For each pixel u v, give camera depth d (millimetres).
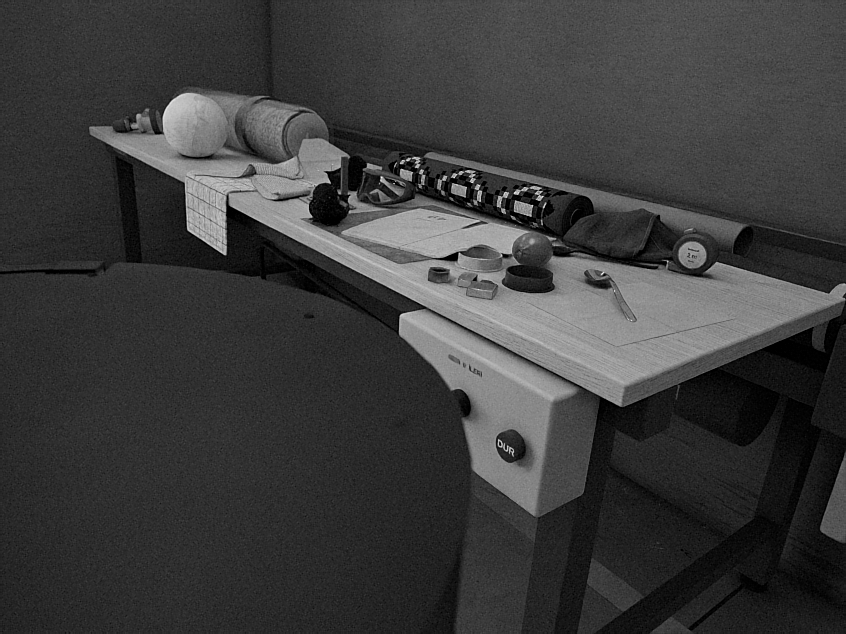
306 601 192
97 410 283
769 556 1481
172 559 204
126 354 335
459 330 903
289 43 3067
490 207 1383
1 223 2771
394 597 195
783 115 1420
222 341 357
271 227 1336
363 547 214
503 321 849
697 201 1610
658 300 962
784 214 1454
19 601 186
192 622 183
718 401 1310
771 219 1478
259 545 212
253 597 192
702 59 1539
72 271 454
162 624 181
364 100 2664
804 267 1247
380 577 203
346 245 1140
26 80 2664
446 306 923
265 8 3149
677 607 1240
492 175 1410
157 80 2961
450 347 866
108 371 317
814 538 1528
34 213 2833
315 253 1310
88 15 2722
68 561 201
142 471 245
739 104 1490
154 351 341
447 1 2182
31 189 2798
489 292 920
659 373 736
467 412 854
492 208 1380
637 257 1151
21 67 2640
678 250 1094
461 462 263
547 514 907
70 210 2915
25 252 2860
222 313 394
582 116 1835
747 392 1276
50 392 295
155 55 2923
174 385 308
